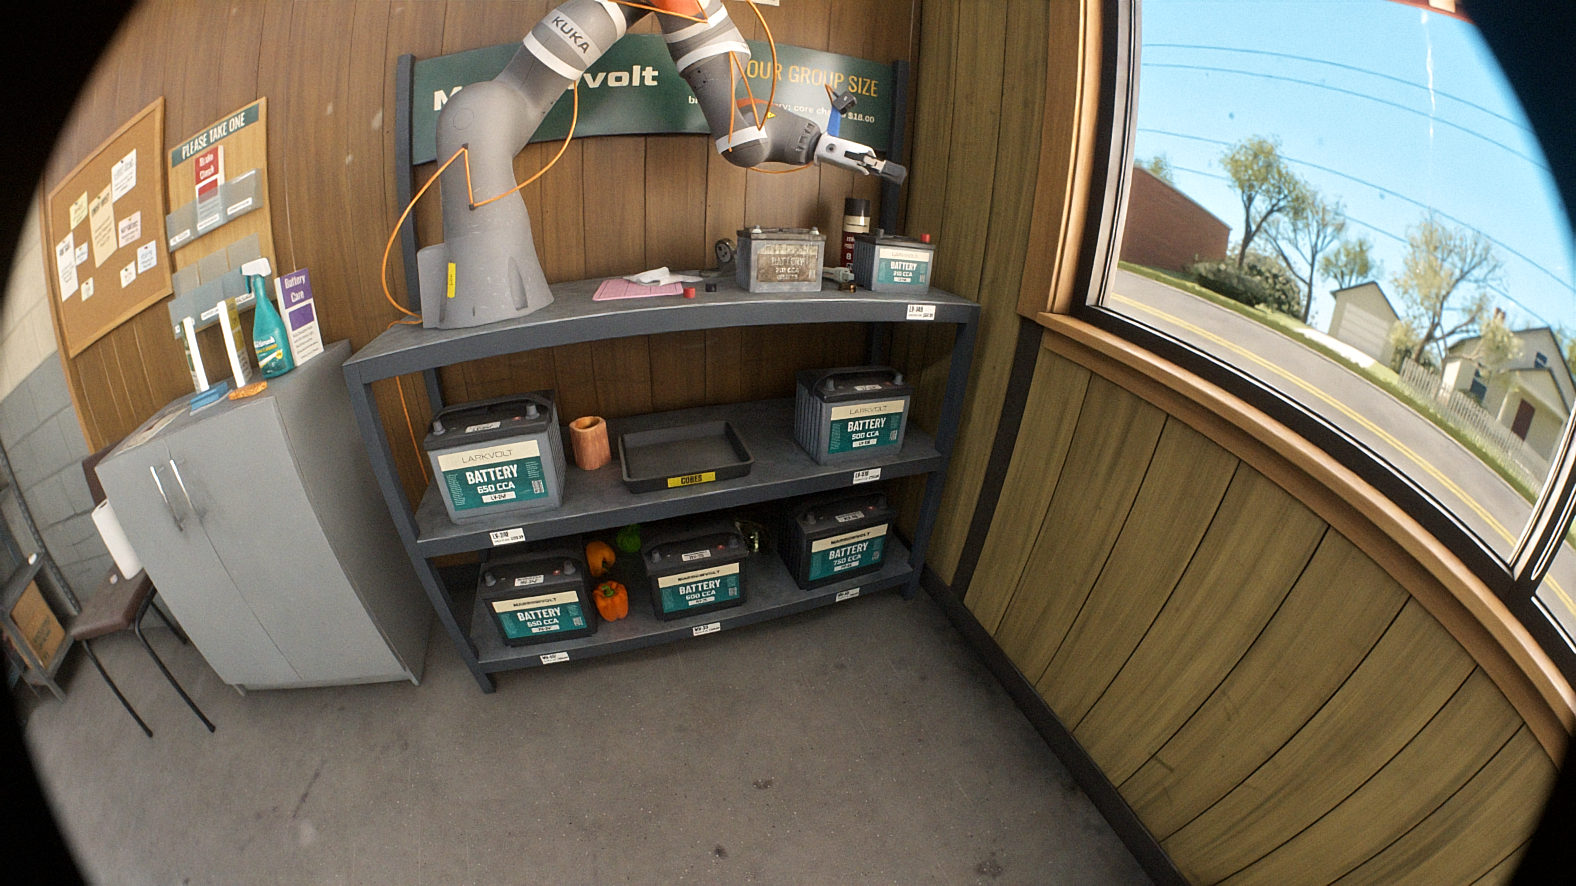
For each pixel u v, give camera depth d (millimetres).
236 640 652
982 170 952
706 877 748
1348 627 366
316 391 697
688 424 1159
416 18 515
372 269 795
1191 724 641
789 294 888
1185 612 672
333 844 548
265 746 649
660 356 1239
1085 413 857
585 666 1167
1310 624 433
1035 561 1047
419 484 1114
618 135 899
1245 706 535
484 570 960
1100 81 623
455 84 650
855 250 1008
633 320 756
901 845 824
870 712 1123
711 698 1133
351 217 704
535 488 864
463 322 677
